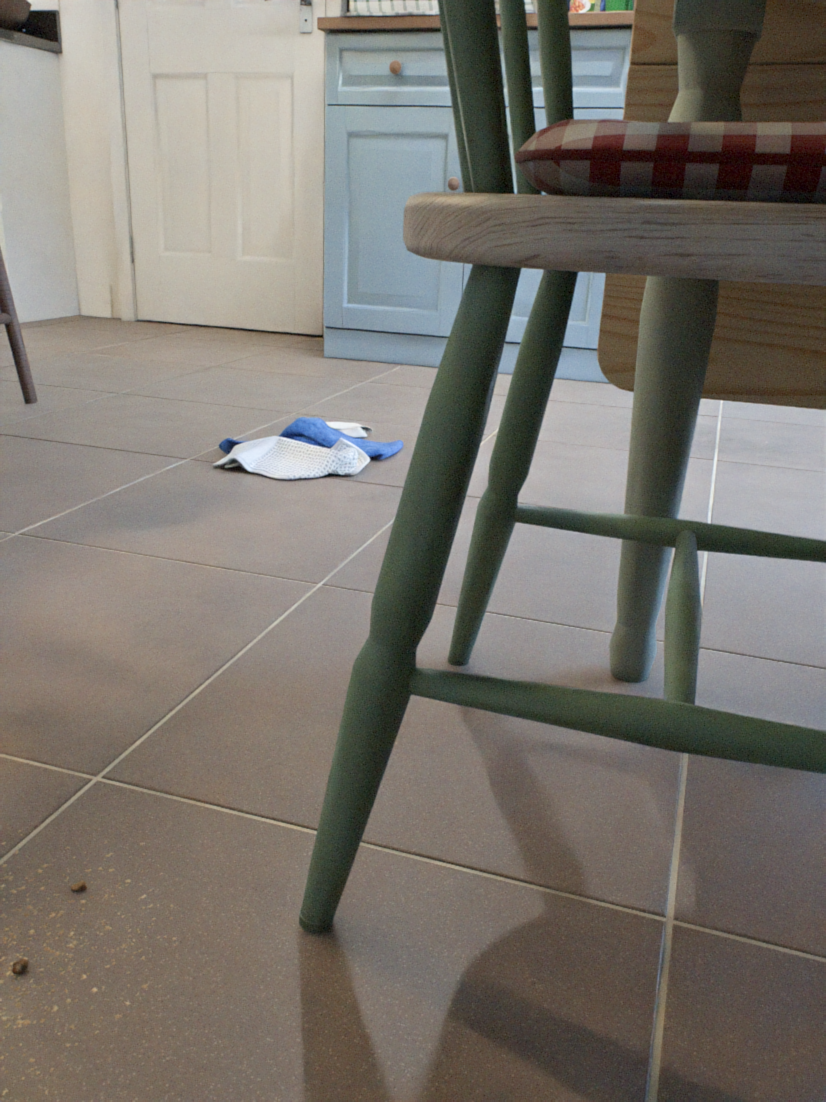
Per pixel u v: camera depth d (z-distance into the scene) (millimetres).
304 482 1586
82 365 2562
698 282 811
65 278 3498
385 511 1454
